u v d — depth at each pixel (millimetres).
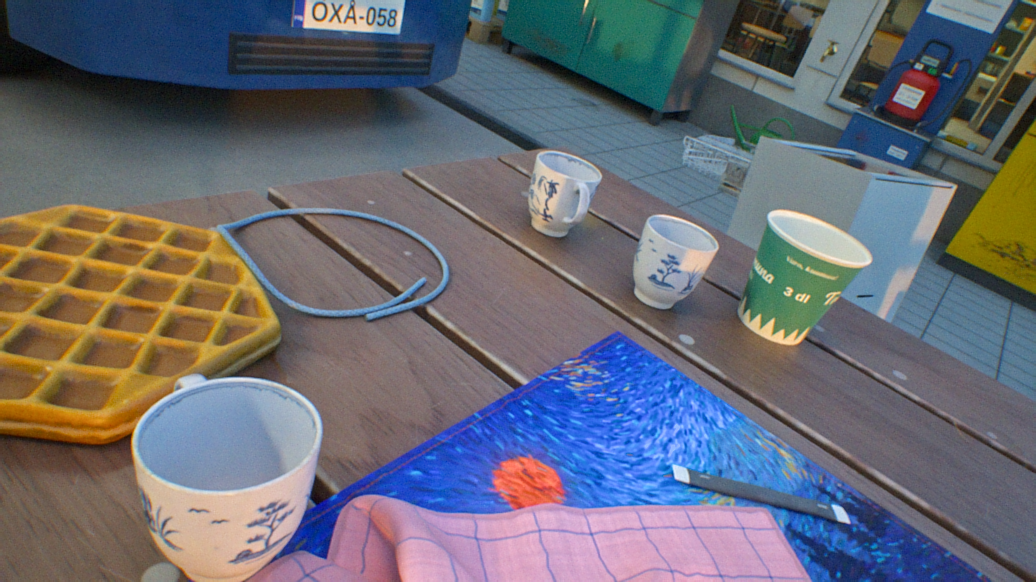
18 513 260
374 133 2693
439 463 343
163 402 245
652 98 4101
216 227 434
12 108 2005
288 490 233
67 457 286
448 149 2786
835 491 419
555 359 453
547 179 581
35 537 254
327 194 559
